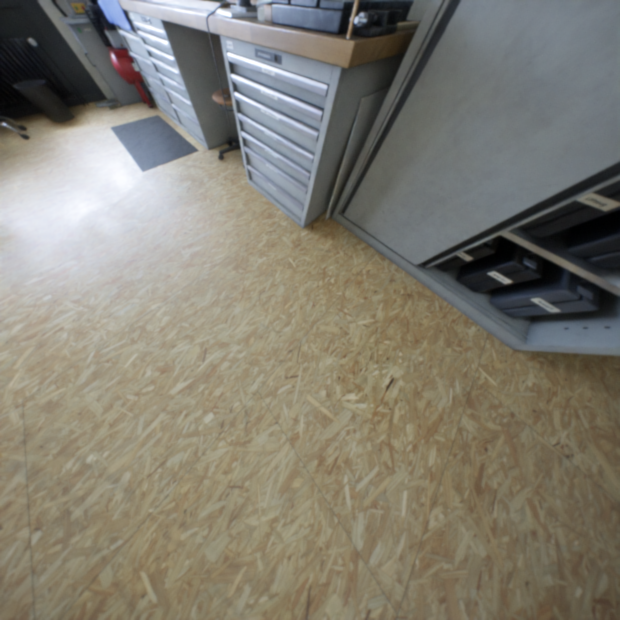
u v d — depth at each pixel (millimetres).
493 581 494
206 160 1645
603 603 480
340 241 1149
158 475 588
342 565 503
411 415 684
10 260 1022
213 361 769
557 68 380
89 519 537
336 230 1201
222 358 776
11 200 1296
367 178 871
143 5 1032
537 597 482
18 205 1269
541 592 487
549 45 372
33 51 1806
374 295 951
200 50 1225
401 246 955
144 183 1438
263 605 468
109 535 522
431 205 724
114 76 2103
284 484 583
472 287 872
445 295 920
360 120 726
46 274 978
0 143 1736
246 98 858
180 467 599
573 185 471
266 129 883
